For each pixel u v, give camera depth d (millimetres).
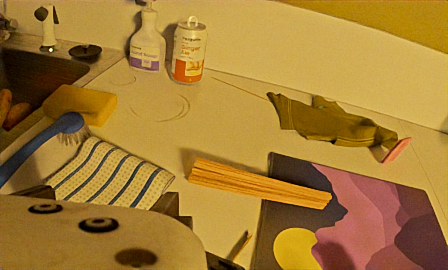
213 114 517
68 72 626
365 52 576
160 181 347
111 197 323
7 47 625
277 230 327
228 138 466
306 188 356
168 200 108
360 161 473
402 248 323
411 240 335
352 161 469
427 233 348
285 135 500
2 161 335
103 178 343
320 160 457
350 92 633
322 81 634
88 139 375
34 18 683
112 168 353
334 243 321
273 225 332
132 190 336
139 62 593
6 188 303
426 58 548
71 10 653
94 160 358
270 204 359
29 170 335
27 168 337
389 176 451
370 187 414
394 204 390
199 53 552
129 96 522
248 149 451
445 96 581
